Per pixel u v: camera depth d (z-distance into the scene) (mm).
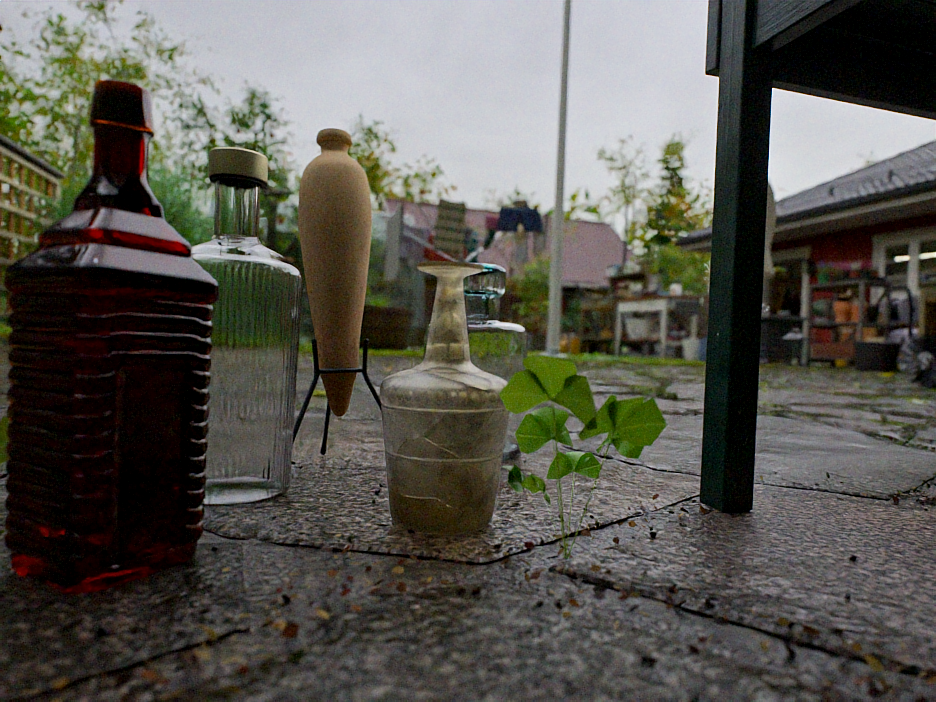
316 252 584
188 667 237
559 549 393
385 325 5560
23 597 289
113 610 280
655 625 289
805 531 447
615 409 329
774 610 306
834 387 2588
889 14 514
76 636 255
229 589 308
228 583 315
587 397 316
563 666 244
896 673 244
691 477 622
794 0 444
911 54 574
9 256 4466
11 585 302
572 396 326
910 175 9450
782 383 2744
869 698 236
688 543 408
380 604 293
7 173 5034
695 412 1250
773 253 12580
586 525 444
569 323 12082
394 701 216
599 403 1396
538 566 363
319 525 420
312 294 592
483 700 219
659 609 306
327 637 259
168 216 4193
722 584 338
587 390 317
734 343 487
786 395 1943
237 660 242
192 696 214
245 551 370
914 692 240
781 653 266
